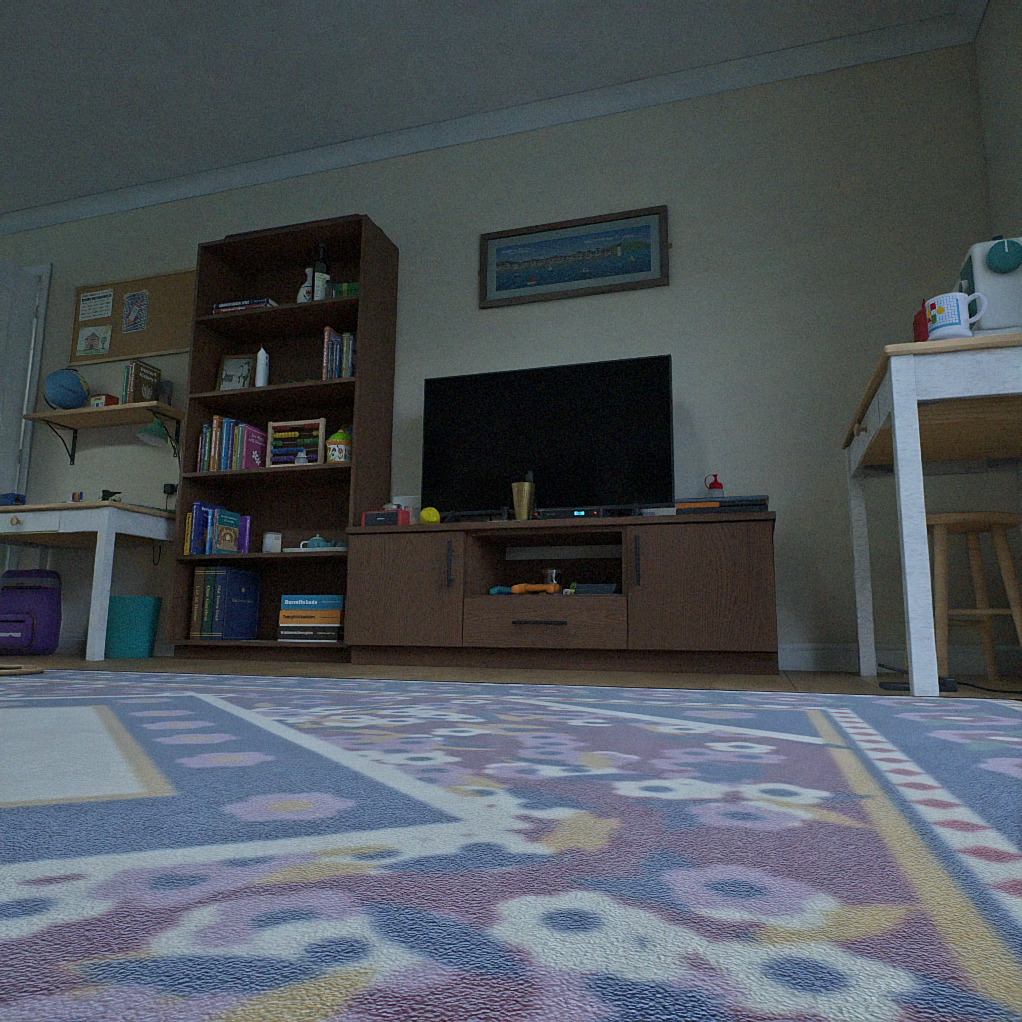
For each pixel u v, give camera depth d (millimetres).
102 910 314
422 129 3391
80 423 3706
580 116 3215
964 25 2768
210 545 3131
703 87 3061
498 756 708
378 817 474
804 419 2754
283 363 3464
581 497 2713
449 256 3314
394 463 3240
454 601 2601
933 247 2710
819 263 2823
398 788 561
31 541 3359
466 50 2937
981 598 2157
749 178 2955
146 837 423
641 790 559
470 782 584
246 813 481
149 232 3876
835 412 2725
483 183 3318
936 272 2694
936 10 2728
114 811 482
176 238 3814
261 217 3668
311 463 3102
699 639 2337
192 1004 237
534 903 325
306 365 3424
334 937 289
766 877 365
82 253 3999
